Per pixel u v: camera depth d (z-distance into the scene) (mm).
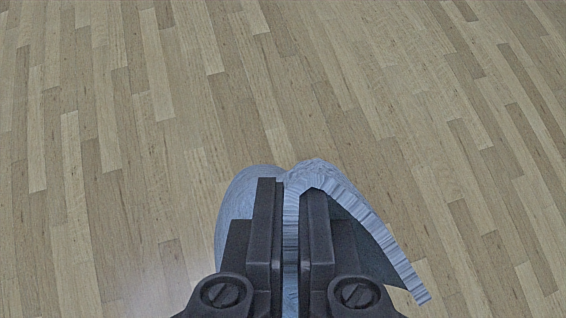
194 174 308
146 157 313
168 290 271
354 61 357
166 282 273
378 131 328
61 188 299
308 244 92
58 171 305
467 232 293
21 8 384
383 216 298
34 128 321
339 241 104
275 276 88
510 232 293
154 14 377
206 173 309
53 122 324
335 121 331
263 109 334
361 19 380
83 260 277
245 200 152
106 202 296
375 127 329
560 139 331
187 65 351
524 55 371
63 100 334
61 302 262
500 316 266
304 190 109
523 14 397
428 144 324
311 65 354
